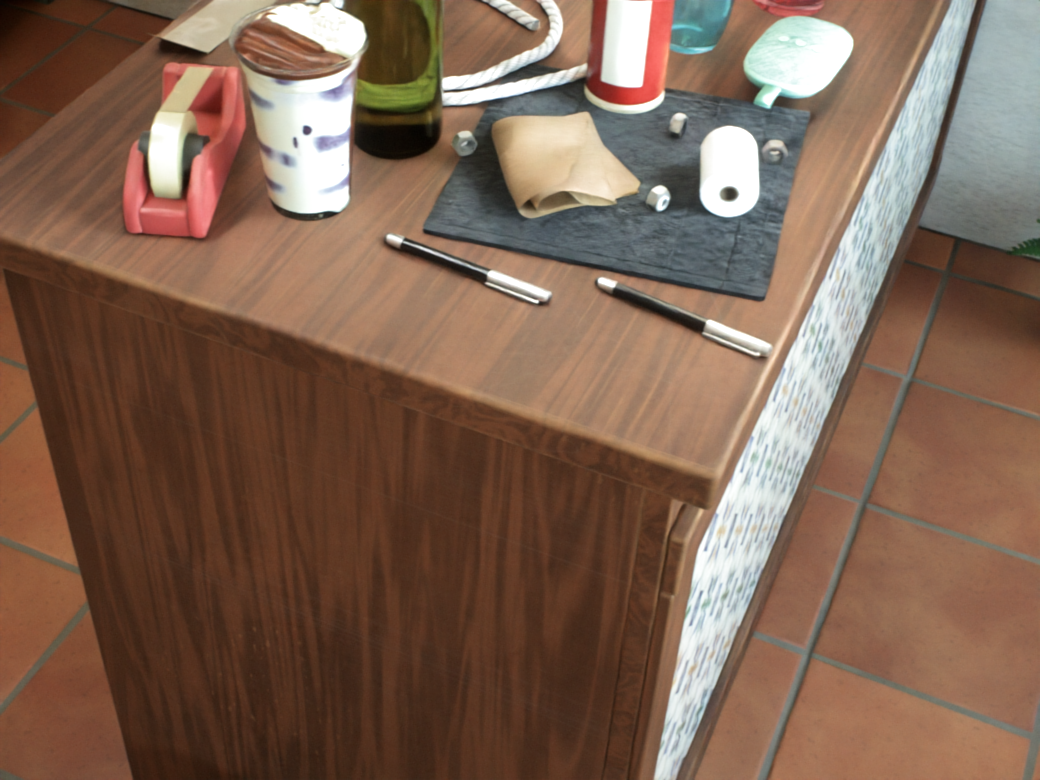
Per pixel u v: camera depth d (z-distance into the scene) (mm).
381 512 1100
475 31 1281
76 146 1132
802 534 2094
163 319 1030
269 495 1148
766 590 1804
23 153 1123
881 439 2242
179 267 1029
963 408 2297
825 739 1845
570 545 1032
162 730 1488
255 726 1399
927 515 2130
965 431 2260
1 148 2715
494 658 1160
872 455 2215
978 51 2392
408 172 1123
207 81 1115
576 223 1077
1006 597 2023
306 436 1080
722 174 1063
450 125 1172
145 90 1193
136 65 1220
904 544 2087
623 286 1017
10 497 2091
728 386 961
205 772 1508
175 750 1505
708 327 992
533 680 1156
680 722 1452
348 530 1133
